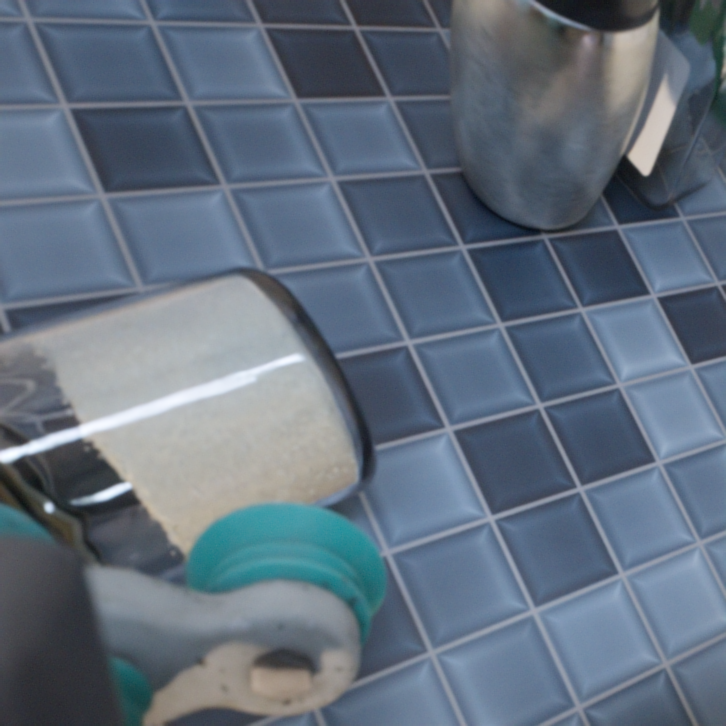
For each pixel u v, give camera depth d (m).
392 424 0.207
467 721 0.189
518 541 0.211
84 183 0.195
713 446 0.250
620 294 0.255
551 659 0.203
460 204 0.241
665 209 0.277
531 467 0.220
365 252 0.221
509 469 0.217
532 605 0.206
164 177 0.204
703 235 0.281
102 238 0.192
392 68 0.248
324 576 0.104
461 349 0.223
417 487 0.204
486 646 0.197
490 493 0.212
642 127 0.245
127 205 0.197
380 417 0.206
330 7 0.246
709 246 0.280
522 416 0.224
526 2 0.177
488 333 0.229
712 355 0.263
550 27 0.180
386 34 0.251
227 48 0.225
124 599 0.087
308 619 0.096
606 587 0.217
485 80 0.196
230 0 0.231
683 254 0.274
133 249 0.194
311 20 0.241
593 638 0.210
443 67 0.257
